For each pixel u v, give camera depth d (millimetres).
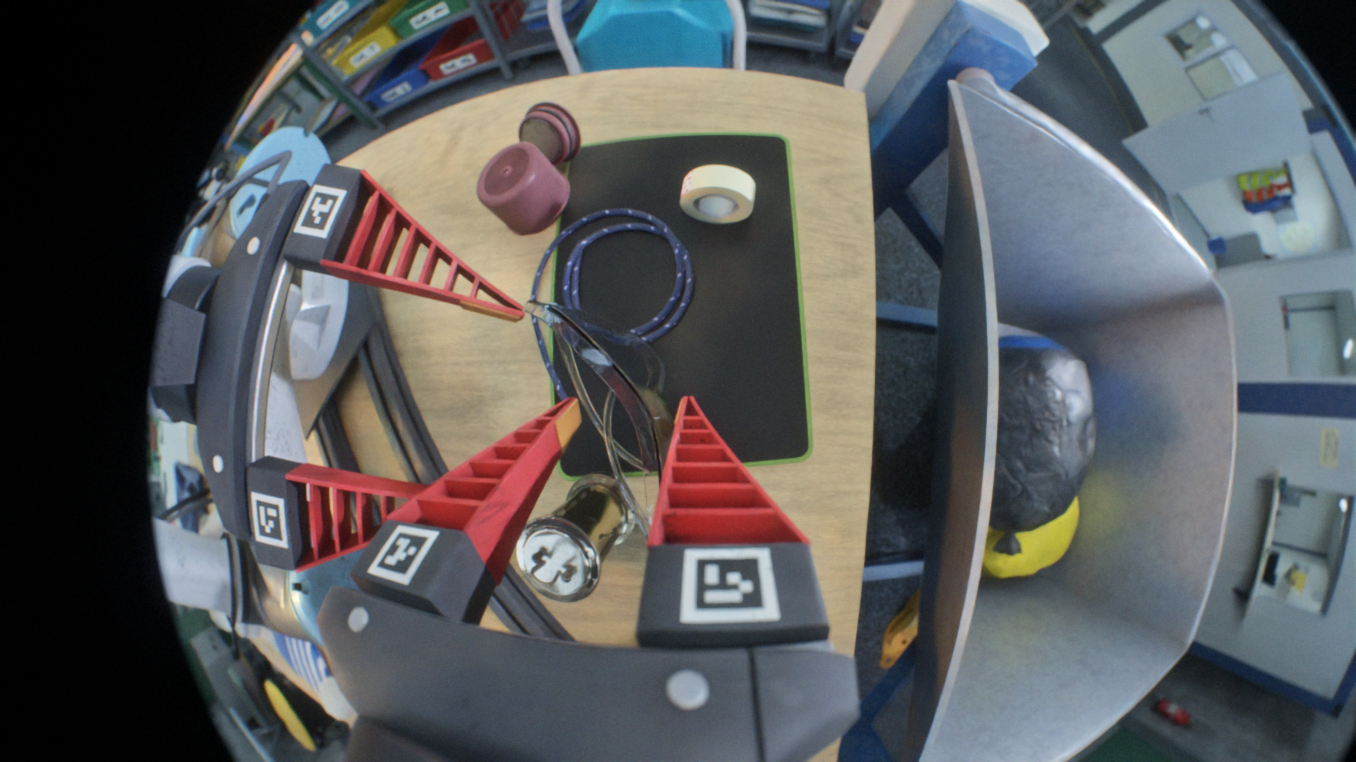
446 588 56
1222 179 1222
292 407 75
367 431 202
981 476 235
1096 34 1530
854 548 308
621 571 269
